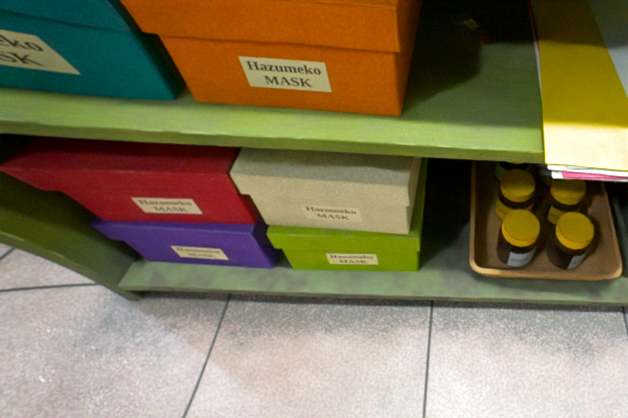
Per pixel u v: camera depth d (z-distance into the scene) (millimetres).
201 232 599
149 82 399
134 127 393
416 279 710
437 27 533
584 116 442
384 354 691
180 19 342
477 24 528
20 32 364
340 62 381
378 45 361
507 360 703
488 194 827
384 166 537
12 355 659
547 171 812
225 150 529
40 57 380
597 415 665
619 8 562
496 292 709
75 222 586
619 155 412
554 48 509
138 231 599
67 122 390
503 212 762
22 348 663
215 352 667
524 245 678
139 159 509
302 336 696
